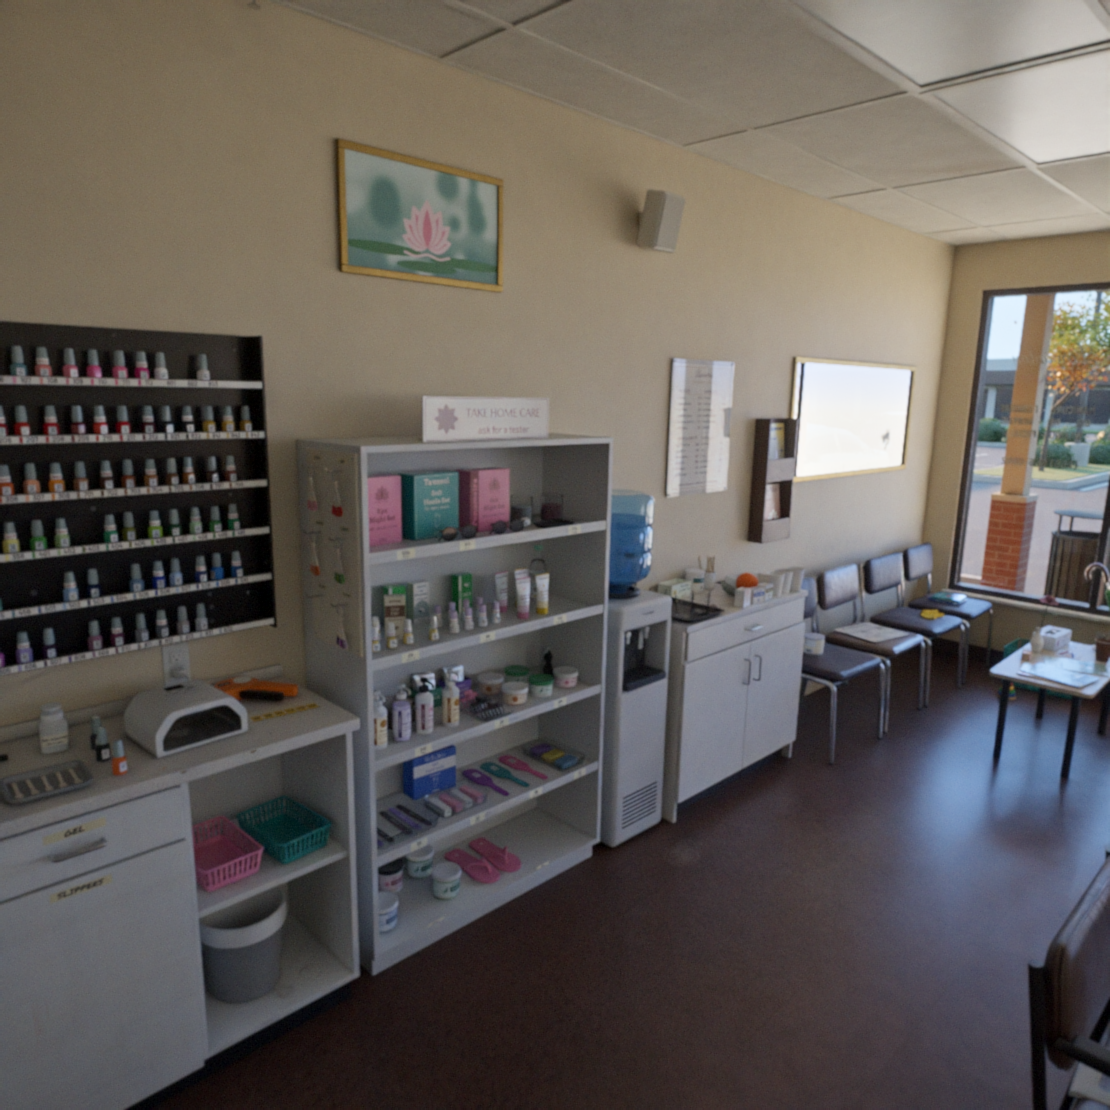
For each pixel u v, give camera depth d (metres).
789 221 4.009
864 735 4.355
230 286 2.197
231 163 2.150
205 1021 2.040
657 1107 2.061
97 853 1.779
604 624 2.963
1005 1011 2.409
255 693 2.253
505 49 2.438
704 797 3.651
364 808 2.386
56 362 1.939
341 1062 2.180
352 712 2.365
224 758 1.918
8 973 1.688
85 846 1.759
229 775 2.397
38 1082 1.764
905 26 2.232
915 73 2.553
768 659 3.736
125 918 1.839
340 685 2.395
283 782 2.519
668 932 2.732
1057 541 6.498
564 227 2.995
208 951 2.186
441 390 2.728
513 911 2.826
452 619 2.583
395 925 2.603
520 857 2.995
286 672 2.493
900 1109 2.070
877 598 5.431
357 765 2.384
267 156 2.212
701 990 2.469
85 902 1.773
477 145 2.675
